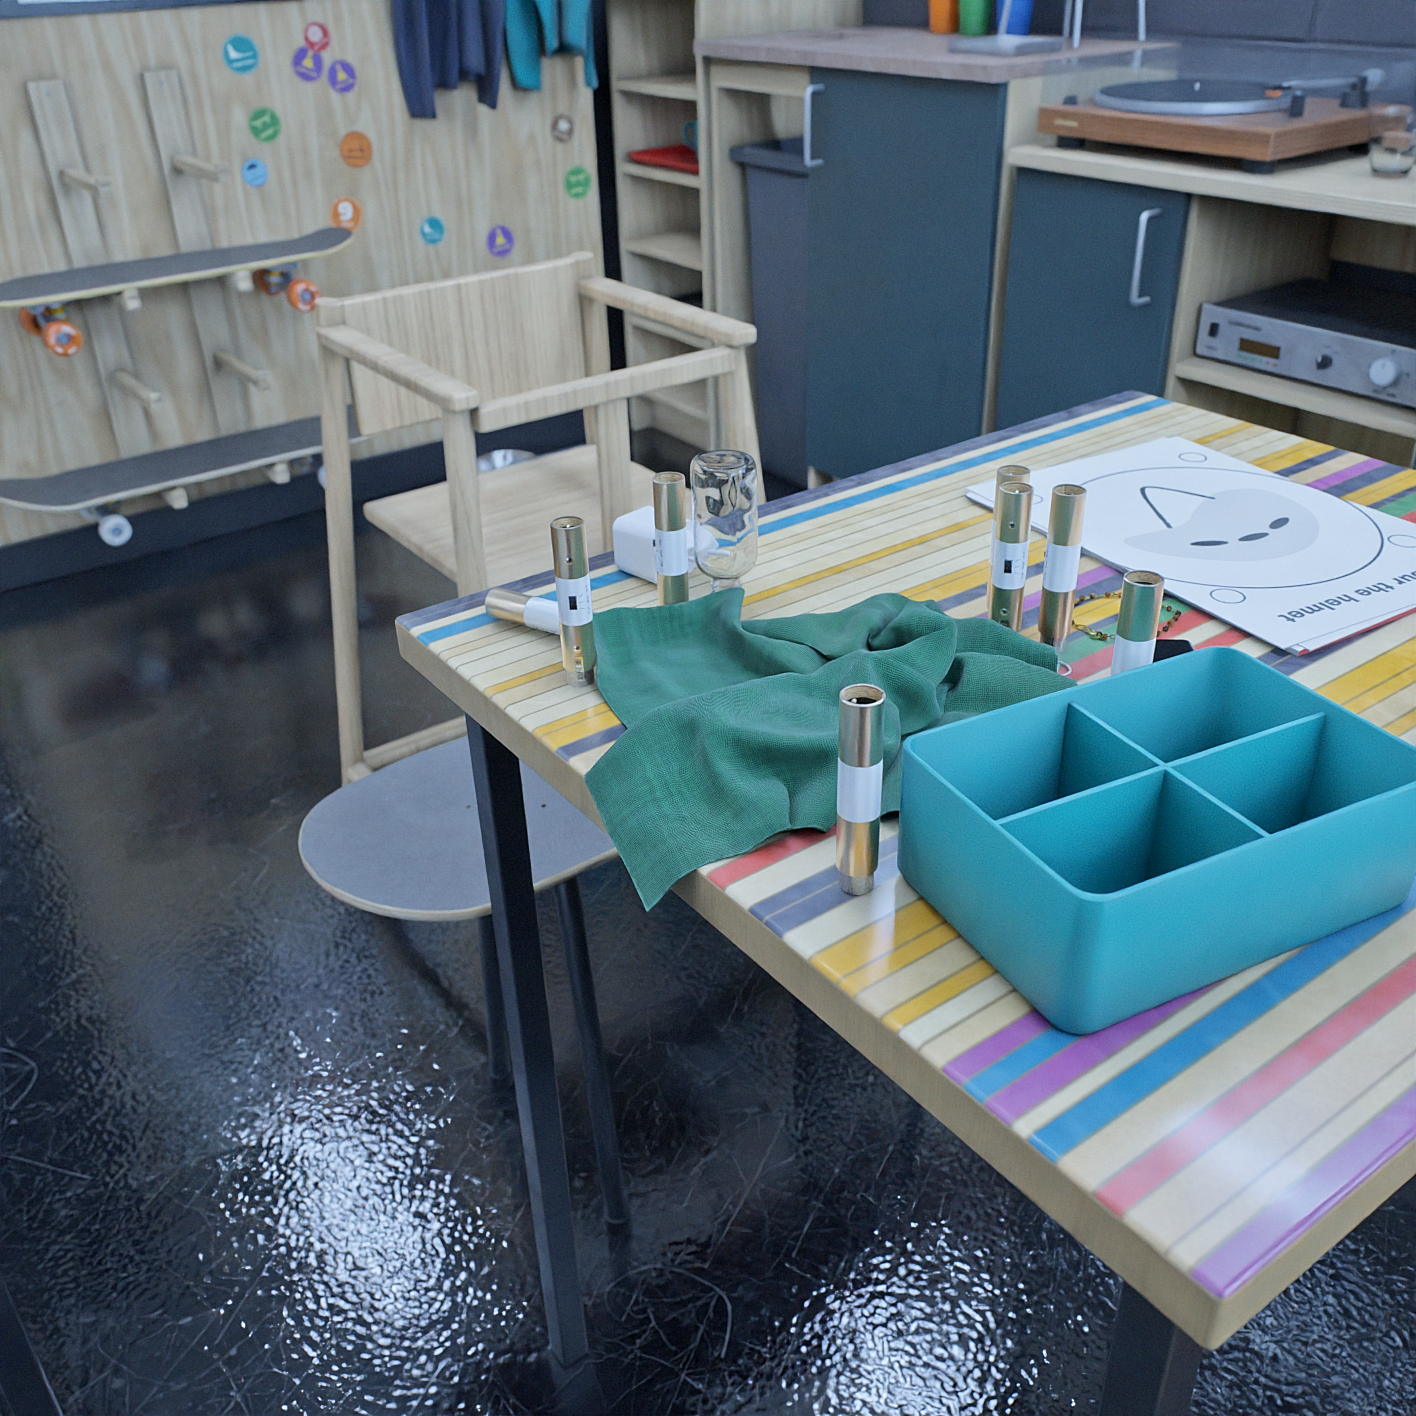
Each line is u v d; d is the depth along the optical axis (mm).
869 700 577
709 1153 1424
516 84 2913
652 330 3333
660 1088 1504
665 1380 1205
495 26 2701
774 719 703
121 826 1977
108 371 2641
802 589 886
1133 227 2056
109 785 2073
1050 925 515
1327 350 1922
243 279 2471
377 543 2848
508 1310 1271
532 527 1557
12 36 2353
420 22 2670
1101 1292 1268
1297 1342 1218
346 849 1144
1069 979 515
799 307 2838
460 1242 1338
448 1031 1592
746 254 2963
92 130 2480
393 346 1575
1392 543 906
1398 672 768
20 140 2421
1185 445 1079
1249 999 546
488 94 2806
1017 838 554
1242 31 2265
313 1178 1411
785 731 689
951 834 566
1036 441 1113
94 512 2608
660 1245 1327
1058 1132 490
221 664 2402
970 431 2453
